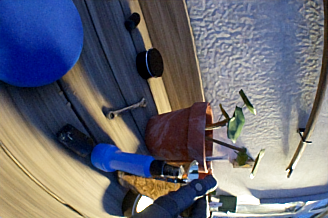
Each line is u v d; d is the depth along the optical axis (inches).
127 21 11.31
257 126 18.64
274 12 10.44
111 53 10.29
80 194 7.01
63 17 5.55
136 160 7.01
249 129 19.43
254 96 16.43
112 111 9.87
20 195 3.83
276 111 16.27
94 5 8.38
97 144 9.07
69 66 6.20
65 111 6.86
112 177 9.70
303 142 14.45
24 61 4.08
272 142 19.14
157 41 15.78
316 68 11.20
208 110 15.46
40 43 4.67
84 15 7.71
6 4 2.73
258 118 17.89
